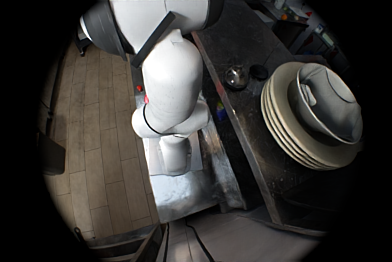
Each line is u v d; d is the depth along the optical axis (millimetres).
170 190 704
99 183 1407
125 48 179
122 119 1728
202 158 793
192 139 814
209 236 479
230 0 716
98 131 1621
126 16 150
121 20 151
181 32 209
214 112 777
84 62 1990
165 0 155
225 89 440
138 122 408
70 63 1949
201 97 846
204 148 818
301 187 345
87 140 1558
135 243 796
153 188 696
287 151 323
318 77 357
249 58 520
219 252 341
